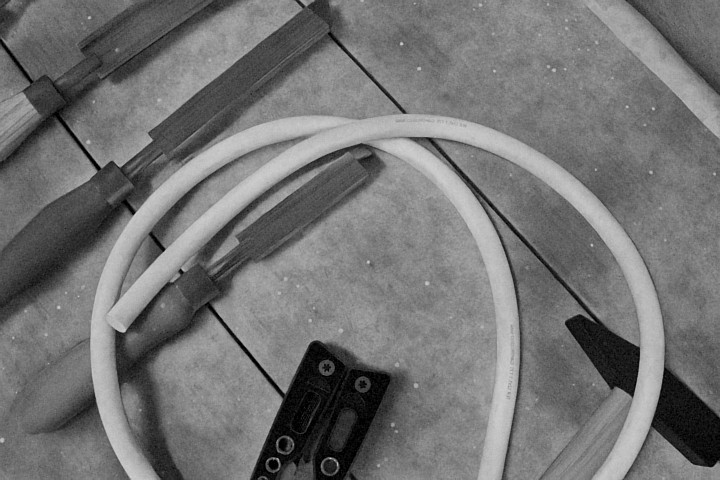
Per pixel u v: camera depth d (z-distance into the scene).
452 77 0.427
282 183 0.415
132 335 0.373
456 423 0.387
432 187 0.413
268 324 0.399
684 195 0.411
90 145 0.421
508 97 0.424
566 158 0.416
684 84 0.420
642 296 0.372
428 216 0.410
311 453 0.371
